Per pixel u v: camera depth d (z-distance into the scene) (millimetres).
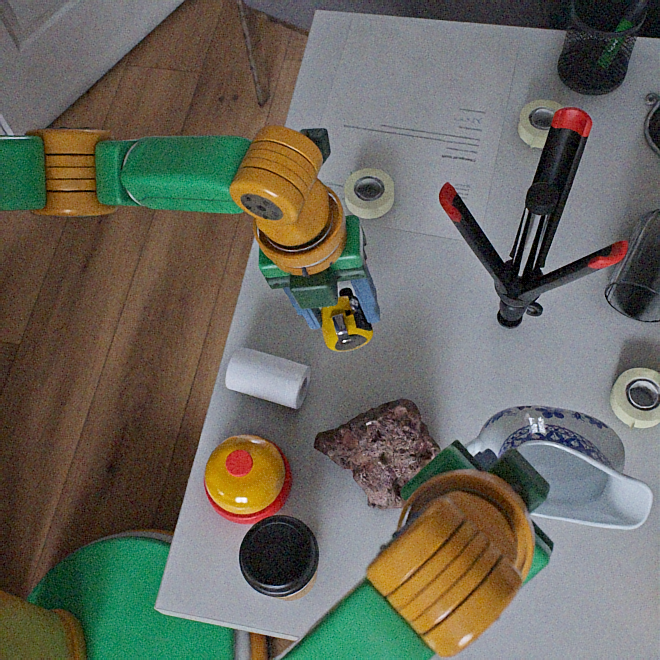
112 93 2056
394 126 1025
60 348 1760
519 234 802
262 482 798
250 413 878
